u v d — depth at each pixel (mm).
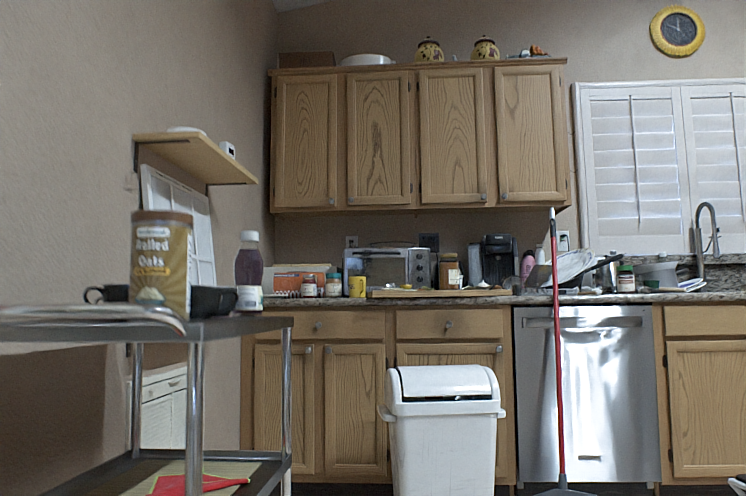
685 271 2746
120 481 1155
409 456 1888
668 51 3079
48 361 1164
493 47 2936
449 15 3236
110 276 1420
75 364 1260
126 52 1518
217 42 2258
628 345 2330
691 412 2287
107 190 1413
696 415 2284
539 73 2821
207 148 1635
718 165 2973
